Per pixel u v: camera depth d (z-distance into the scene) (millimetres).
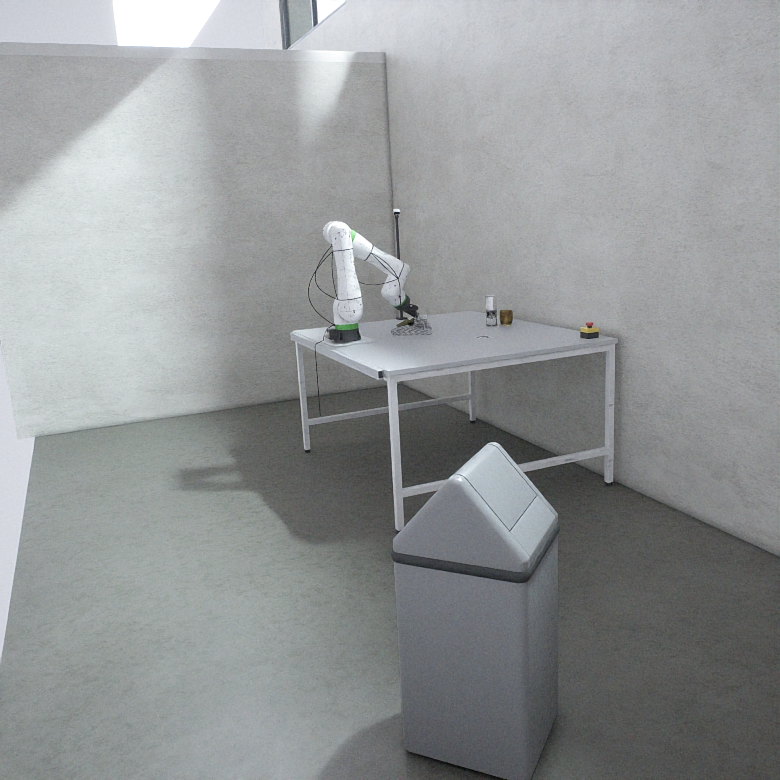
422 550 1977
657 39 3447
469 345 3965
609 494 3991
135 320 5849
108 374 5849
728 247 3237
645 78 3549
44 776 2155
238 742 2251
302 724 2315
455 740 2071
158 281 5859
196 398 6145
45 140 5383
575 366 4366
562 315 4416
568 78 4070
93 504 4261
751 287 3155
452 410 5828
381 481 4373
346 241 3934
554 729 2232
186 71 5649
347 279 3976
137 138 5609
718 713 2261
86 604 3130
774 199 2995
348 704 2398
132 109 5559
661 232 3589
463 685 2018
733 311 3259
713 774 2025
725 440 3399
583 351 3865
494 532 1876
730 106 3128
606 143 3861
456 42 5110
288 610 2993
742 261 3179
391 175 6409
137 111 5574
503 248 4915
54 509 4218
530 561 1897
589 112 3950
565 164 4196
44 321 5605
